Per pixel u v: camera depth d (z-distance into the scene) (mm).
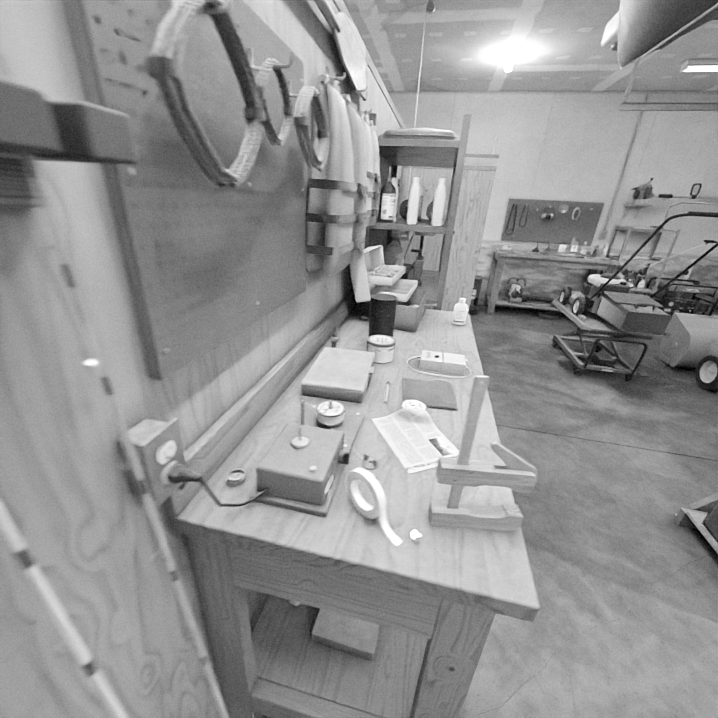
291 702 880
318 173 1036
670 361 3629
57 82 357
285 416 908
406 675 942
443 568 549
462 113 4676
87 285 418
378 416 929
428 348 1387
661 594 1443
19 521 379
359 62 1294
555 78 3961
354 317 1706
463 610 584
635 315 2750
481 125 4682
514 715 1075
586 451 2284
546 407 2771
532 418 2614
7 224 332
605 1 2478
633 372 3153
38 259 362
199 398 664
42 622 420
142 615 591
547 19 2751
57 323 390
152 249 474
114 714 380
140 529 559
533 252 4930
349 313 1725
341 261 1118
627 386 3184
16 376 357
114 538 510
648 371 3517
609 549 1624
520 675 1168
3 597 374
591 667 1198
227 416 740
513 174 4822
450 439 854
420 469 750
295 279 983
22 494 378
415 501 670
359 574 560
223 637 800
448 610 592
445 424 911
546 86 4231
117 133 285
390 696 900
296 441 689
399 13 2783
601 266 4543
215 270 617
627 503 1890
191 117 420
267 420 887
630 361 3734
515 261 4743
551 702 1108
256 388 853
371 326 1317
